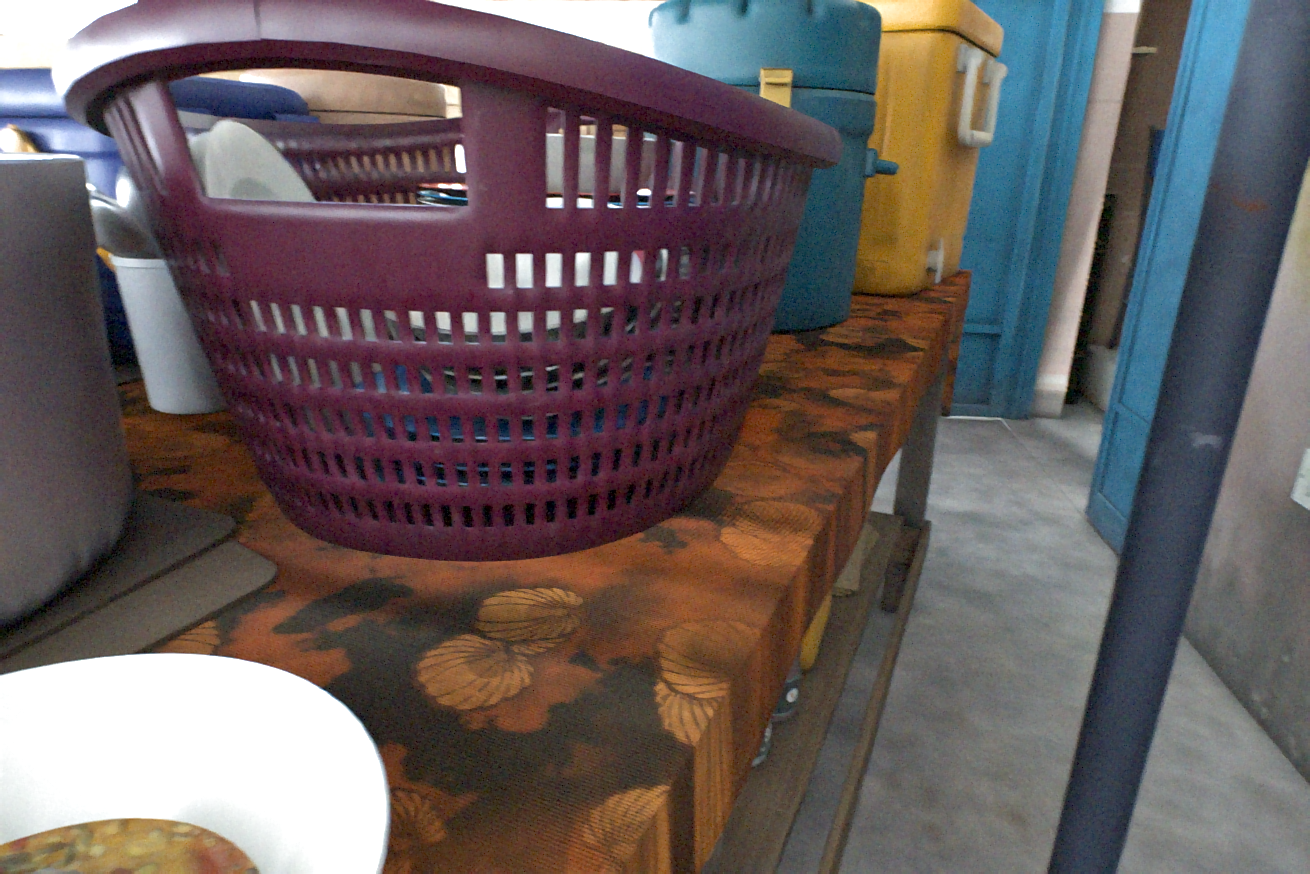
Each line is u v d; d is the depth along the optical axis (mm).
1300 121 469
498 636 355
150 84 317
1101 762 624
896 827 1183
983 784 1269
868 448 600
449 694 317
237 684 238
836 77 885
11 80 683
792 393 729
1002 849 1150
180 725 234
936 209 1253
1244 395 528
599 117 314
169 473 520
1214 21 1728
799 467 556
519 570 411
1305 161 480
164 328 603
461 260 328
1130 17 2647
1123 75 2701
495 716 305
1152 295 1921
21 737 227
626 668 335
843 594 1355
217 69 301
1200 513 549
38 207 320
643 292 364
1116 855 647
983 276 2905
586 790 271
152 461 539
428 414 366
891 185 1193
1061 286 2937
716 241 382
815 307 972
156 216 366
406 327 344
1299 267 1400
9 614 324
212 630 354
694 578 408
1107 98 2729
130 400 663
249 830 220
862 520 601
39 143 691
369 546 422
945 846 1152
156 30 286
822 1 855
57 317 337
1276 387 1439
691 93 315
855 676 1525
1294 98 466
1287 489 1390
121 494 395
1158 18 3058
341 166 907
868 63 915
